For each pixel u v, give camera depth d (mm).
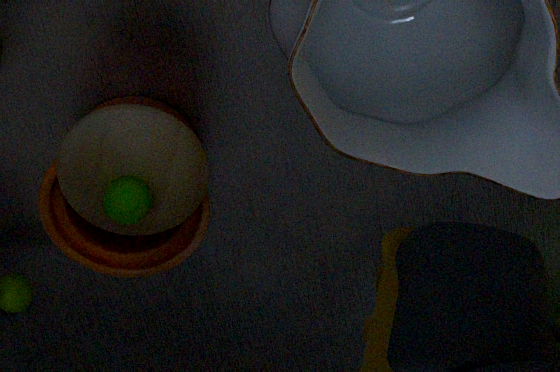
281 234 416
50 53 374
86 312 434
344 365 451
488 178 302
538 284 80
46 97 383
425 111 346
